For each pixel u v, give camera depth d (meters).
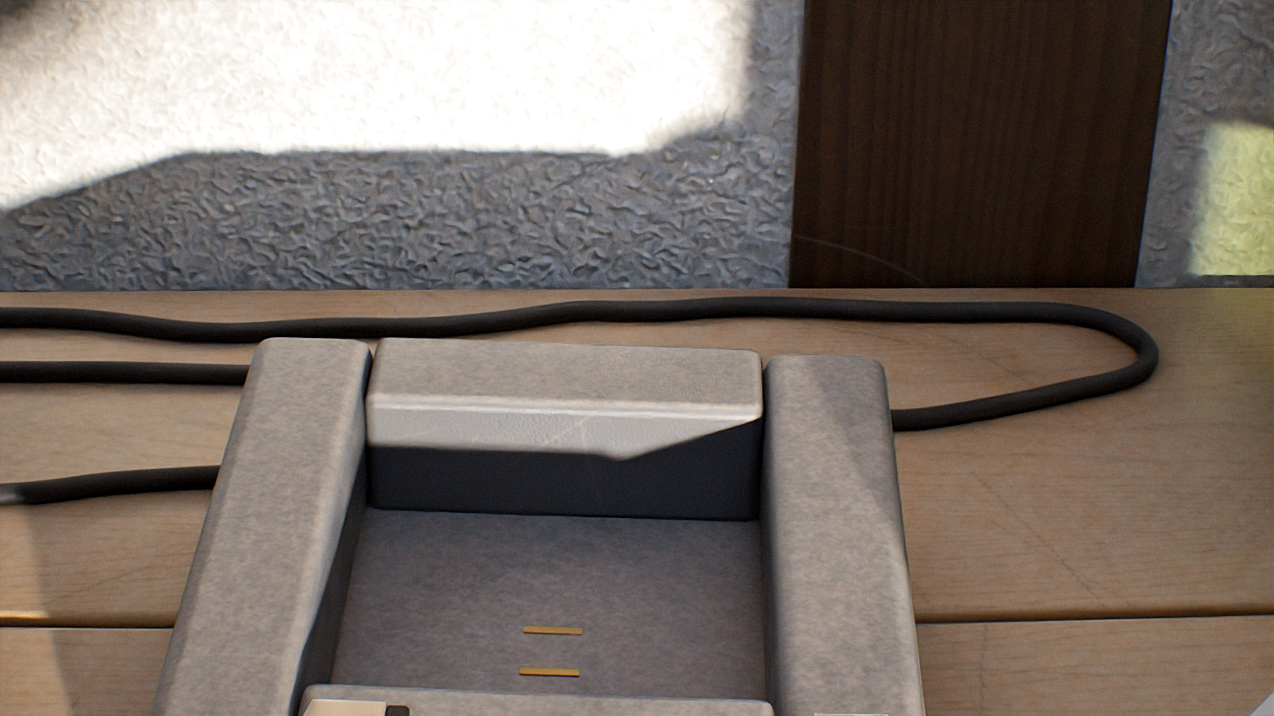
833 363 0.549
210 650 0.454
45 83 0.651
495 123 0.664
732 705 0.445
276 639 0.458
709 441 0.536
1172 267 0.698
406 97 0.659
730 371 0.545
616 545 0.539
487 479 0.542
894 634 0.464
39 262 0.679
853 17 0.648
